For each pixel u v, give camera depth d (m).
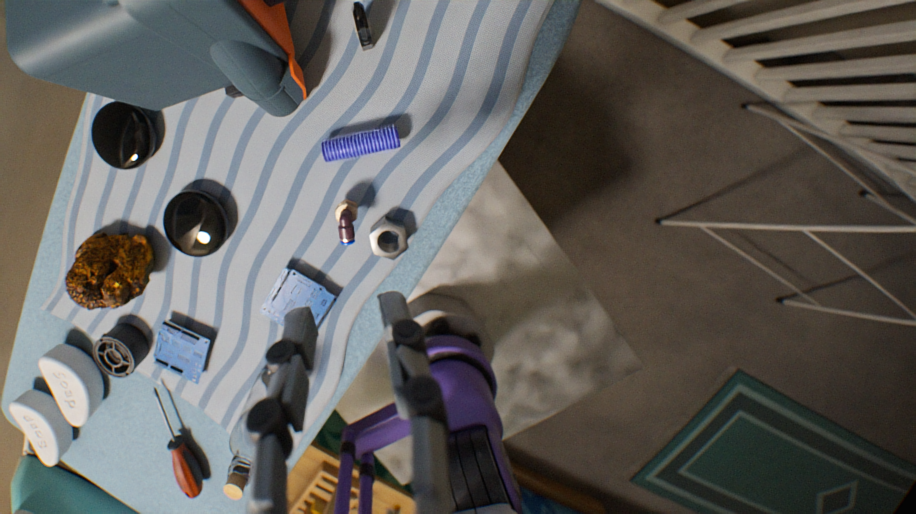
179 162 0.293
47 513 0.345
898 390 0.995
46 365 0.310
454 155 0.259
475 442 0.279
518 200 0.443
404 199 0.269
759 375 1.070
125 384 0.338
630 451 1.173
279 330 0.302
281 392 0.110
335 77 0.264
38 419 0.333
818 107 0.904
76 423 0.316
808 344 1.032
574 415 1.182
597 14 1.001
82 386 0.316
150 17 0.139
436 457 0.081
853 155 0.930
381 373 0.505
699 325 1.078
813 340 1.028
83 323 0.333
